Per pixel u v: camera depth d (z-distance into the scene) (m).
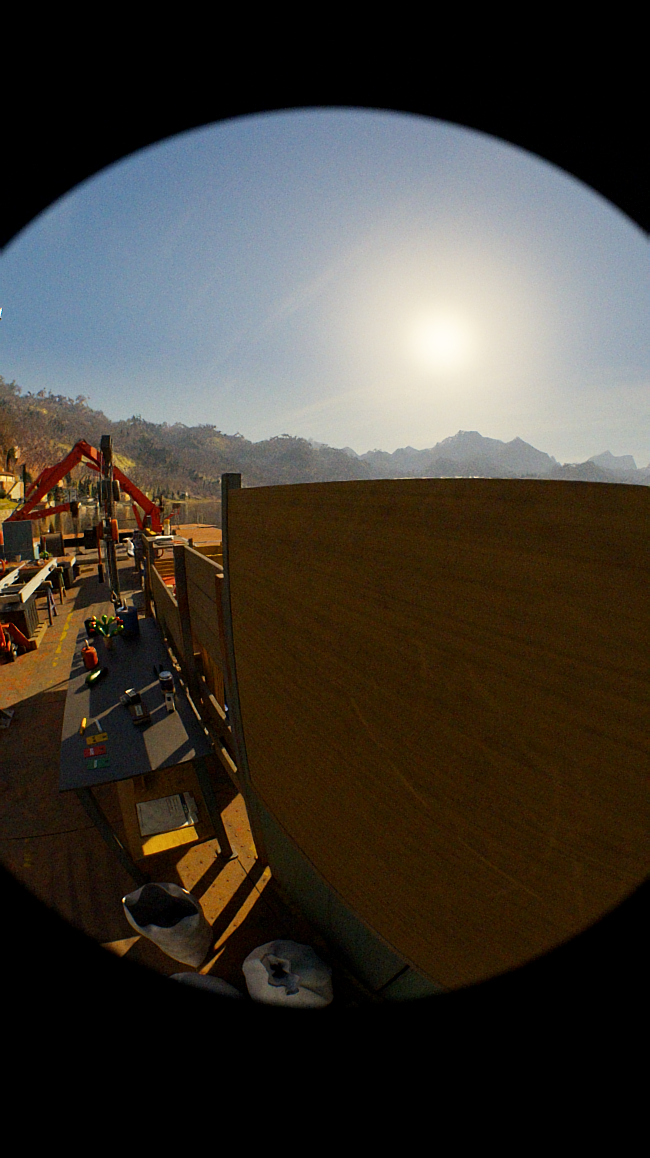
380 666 0.364
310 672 0.495
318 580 0.451
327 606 0.439
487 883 0.233
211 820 1.062
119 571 7.016
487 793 0.248
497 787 0.240
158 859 1.031
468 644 0.269
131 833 0.966
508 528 0.231
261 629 0.634
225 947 0.654
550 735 0.203
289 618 0.532
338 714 0.443
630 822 0.133
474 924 0.235
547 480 0.201
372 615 0.368
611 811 0.149
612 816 0.147
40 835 0.885
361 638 0.388
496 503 0.237
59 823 1.019
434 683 0.302
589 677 0.181
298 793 0.601
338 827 0.483
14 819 0.890
